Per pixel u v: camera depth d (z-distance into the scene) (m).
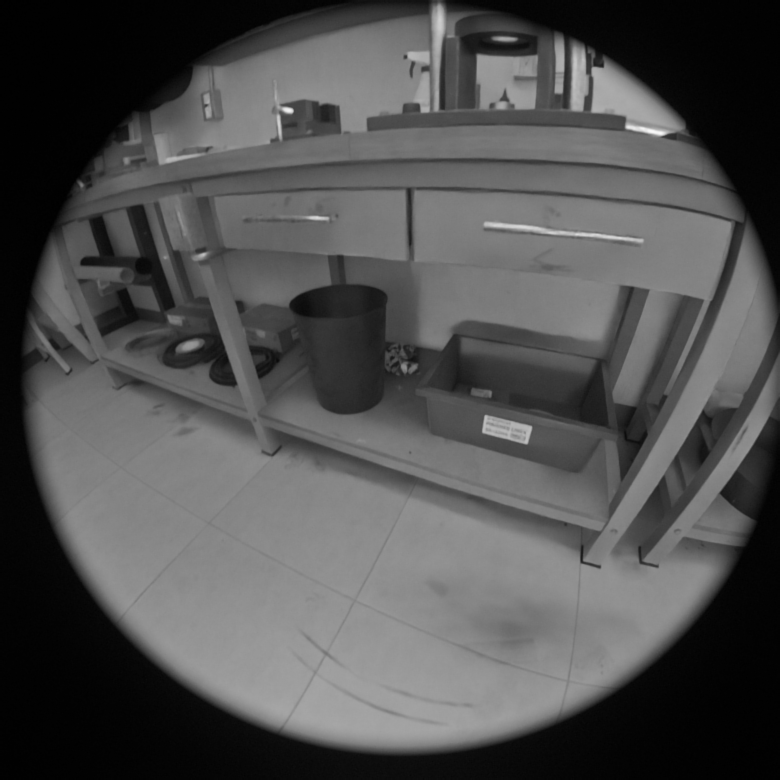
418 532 0.886
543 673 0.591
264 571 0.793
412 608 0.721
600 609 0.690
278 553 0.835
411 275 1.245
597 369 0.918
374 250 0.578
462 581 0.771
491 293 1.159
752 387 0.493
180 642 0.631
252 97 1.096
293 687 0.580
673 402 0.511
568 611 0.695
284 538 0.872
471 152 0.412
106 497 0.959
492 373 1.068
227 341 0.889
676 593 0.689
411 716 0.539
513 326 1.190
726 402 0.870
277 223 0.627
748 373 0.922
